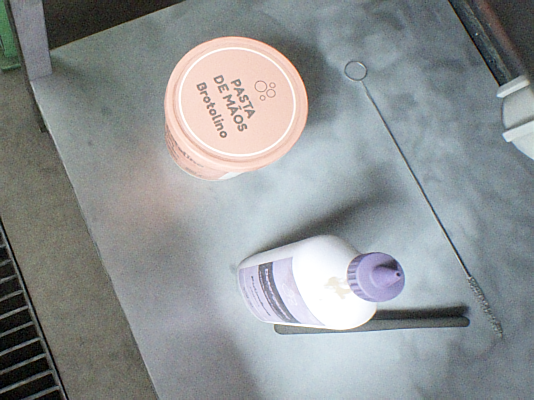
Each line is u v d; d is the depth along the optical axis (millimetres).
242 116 461
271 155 454
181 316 524
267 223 542
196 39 582
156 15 588
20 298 838
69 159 556
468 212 543
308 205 545
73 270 709
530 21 71
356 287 317
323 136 560
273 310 448
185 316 524
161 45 581
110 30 585
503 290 527
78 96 570
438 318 502
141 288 529
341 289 339
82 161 555
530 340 518
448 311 524
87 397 678
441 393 508
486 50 591
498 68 586
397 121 563
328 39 582
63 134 561
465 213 543
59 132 562
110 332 693
